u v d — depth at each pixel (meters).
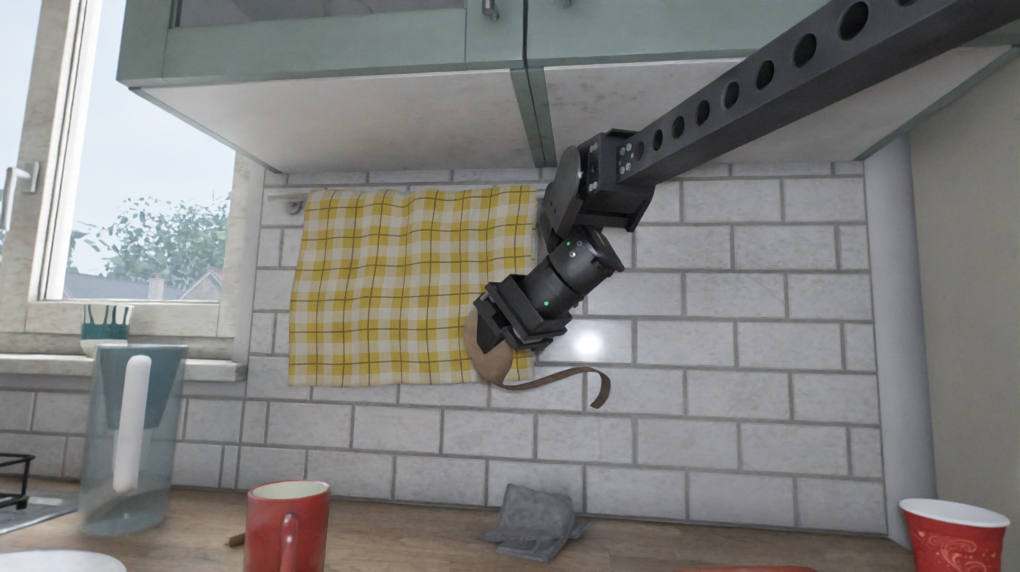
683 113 0.358
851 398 0.785
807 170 0.837
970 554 0.473
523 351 0.795
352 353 0.828
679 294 0.839
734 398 0.807
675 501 0.799
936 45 0.220
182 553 0.638
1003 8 0.194
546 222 0.589
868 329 0.794
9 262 1.150
